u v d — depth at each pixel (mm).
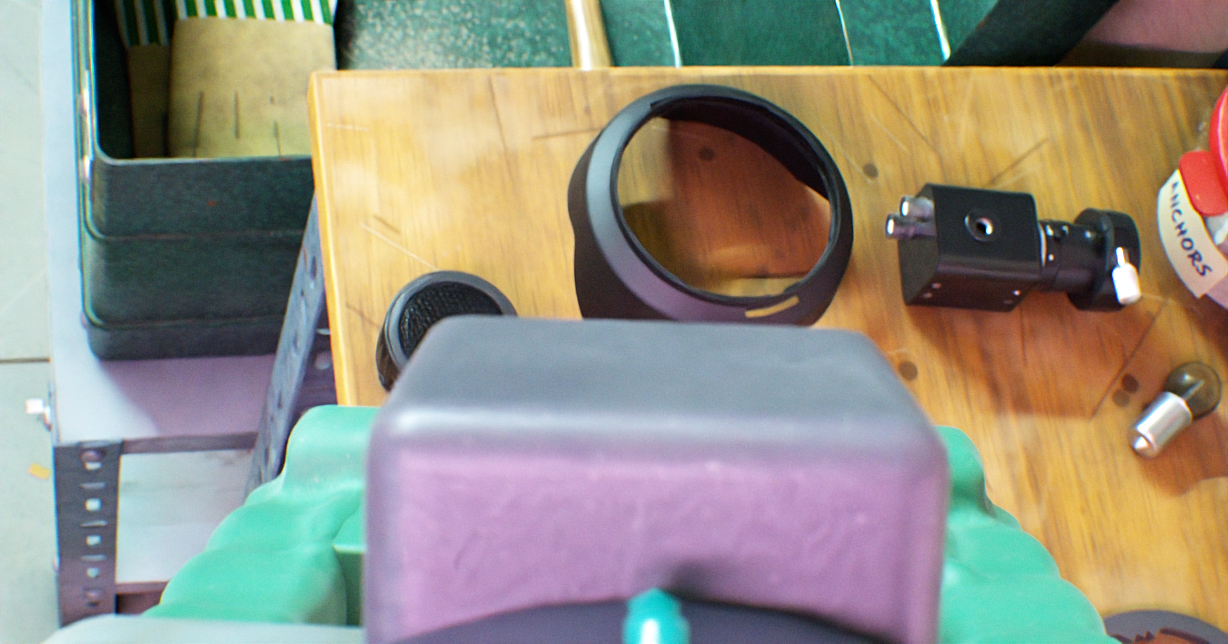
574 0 1298
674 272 735
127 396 1138
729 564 105
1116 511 741
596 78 761
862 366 122
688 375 117
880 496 105
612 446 105
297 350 879
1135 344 774
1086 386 760
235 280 1063
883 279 756
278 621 182
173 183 949
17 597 1466
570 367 118
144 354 1136
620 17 1326
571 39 1292
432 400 107
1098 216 749
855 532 105
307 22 1228
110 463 1151
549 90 754
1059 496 737
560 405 107
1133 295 728
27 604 1466
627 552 105
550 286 720
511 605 106
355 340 692
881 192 772
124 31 1216
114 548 1304
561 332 131
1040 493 736
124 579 1394
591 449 105
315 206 805
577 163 723
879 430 106
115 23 1218
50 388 1124
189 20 1208
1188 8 1023
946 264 722
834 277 709
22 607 1464
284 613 186
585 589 106
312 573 199
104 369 1141
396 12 1285
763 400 110
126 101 1210
